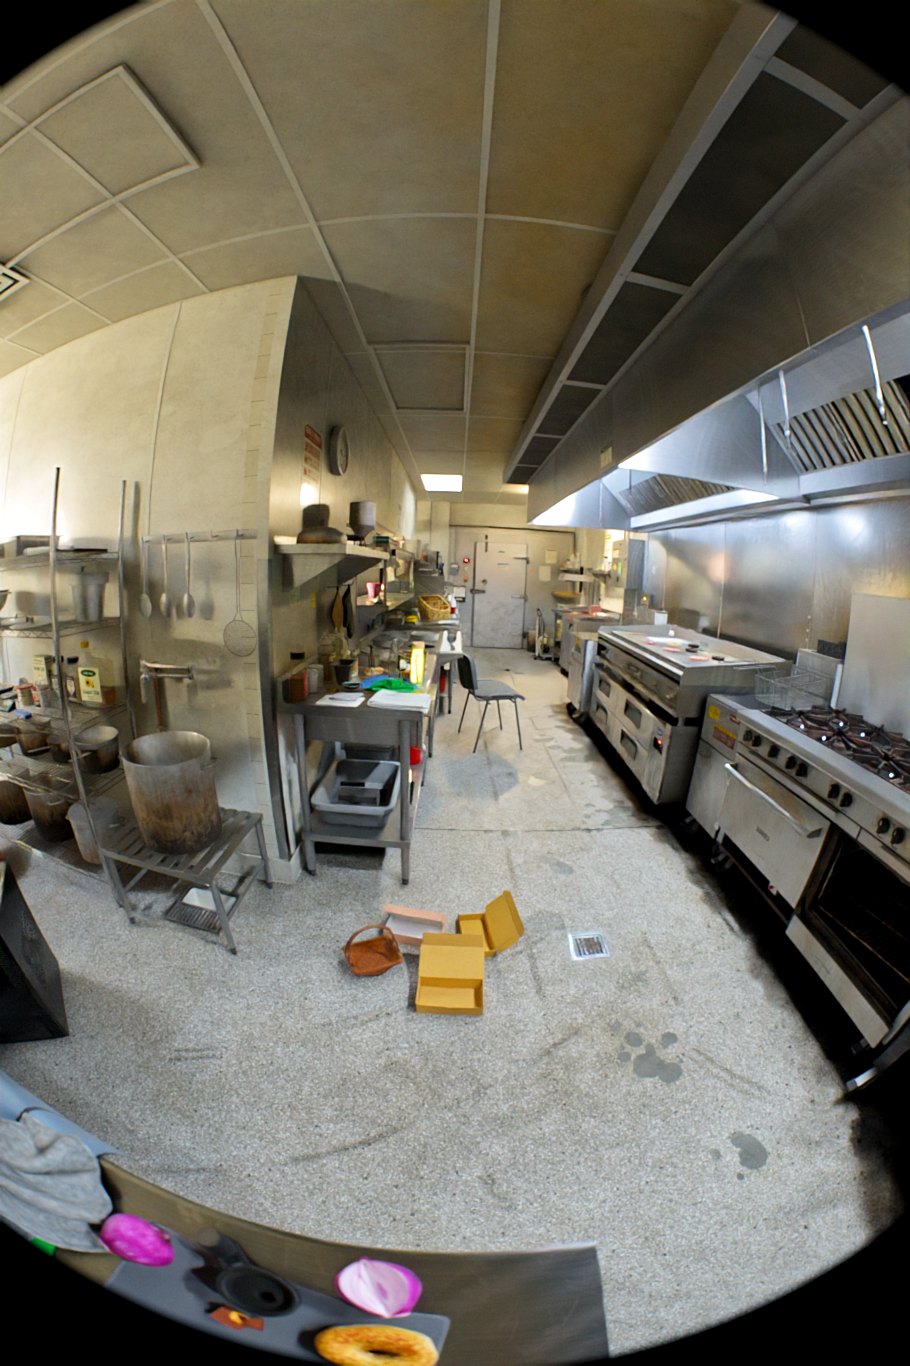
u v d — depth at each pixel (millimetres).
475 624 8728
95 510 1615
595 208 963
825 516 2090
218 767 1823
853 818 1069
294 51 262
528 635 8534
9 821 1530
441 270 1463
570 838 2424
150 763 1591
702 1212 324
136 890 1618
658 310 1248
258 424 1558
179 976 1209
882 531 1615
